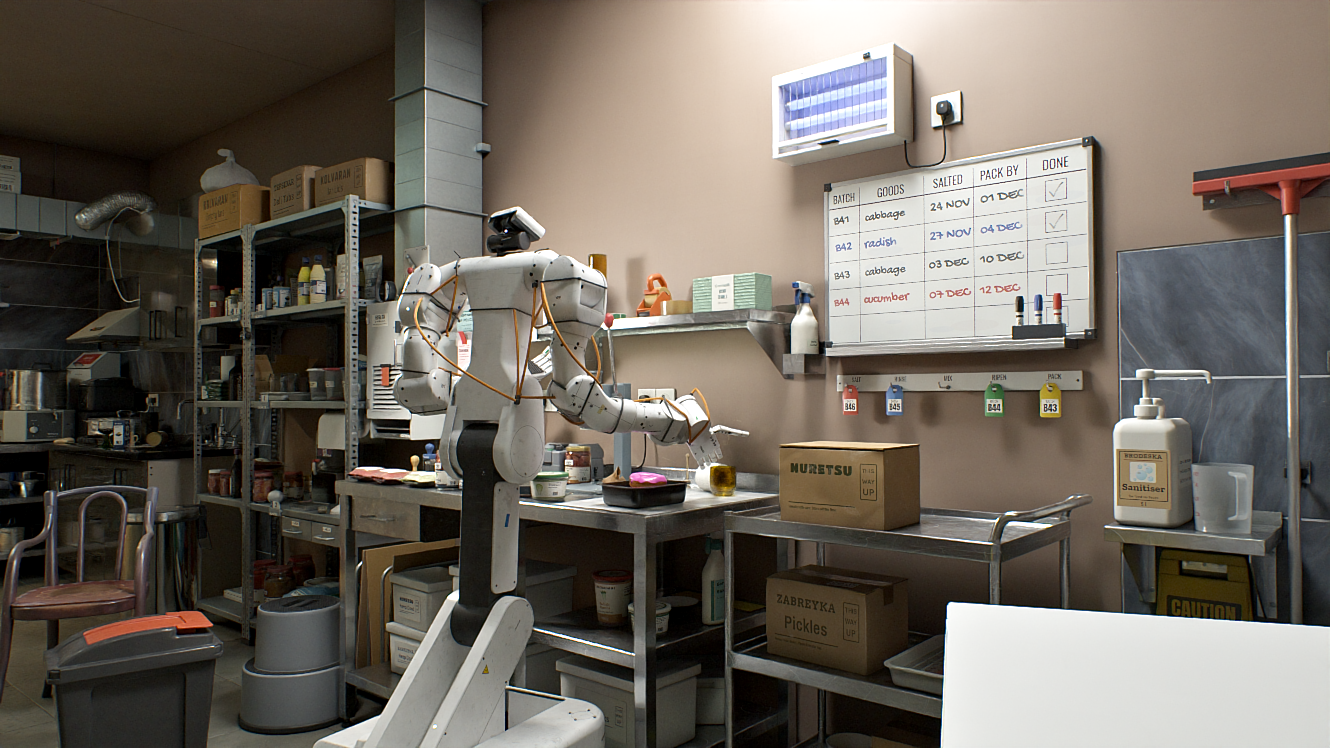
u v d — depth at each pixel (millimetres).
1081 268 2206
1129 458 1945
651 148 3174
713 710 2626
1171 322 2081
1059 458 2252
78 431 6075
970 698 1003
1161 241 2106
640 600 2225
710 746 2466
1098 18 2202
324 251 4685
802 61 2764
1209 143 2043
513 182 3674
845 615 2177
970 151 2411
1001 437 2348
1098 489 2191
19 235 5455
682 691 2477
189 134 5681
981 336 2368
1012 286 2315
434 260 3595
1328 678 1008
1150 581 2102
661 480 2413
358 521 3133
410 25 3647
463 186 3707
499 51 3744
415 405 2303
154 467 4734
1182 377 2066
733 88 2938
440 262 3616
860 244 2606
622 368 3256
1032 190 2285
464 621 2157
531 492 2550
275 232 4349
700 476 2725
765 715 2701
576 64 3434
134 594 3309
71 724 2412
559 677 2807
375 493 3007
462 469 2219
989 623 1205
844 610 2179
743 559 2891
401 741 2038
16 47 4260
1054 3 2271
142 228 5466
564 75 3478
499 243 2287
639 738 2222
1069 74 2246
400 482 3049
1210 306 2030
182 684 2585
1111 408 2173
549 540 3506
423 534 2899
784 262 2799
